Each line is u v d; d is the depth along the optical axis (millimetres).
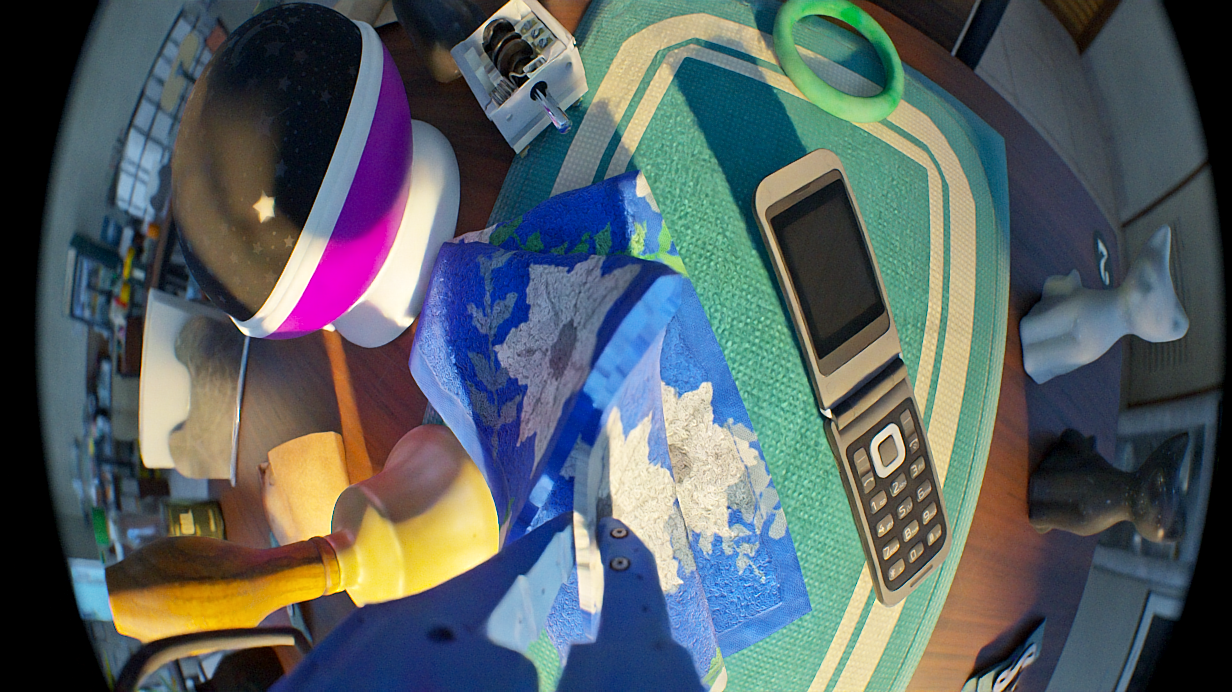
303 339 191
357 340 168
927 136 143
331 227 98
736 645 124
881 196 144
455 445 151
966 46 172
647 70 170
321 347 186
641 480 118
